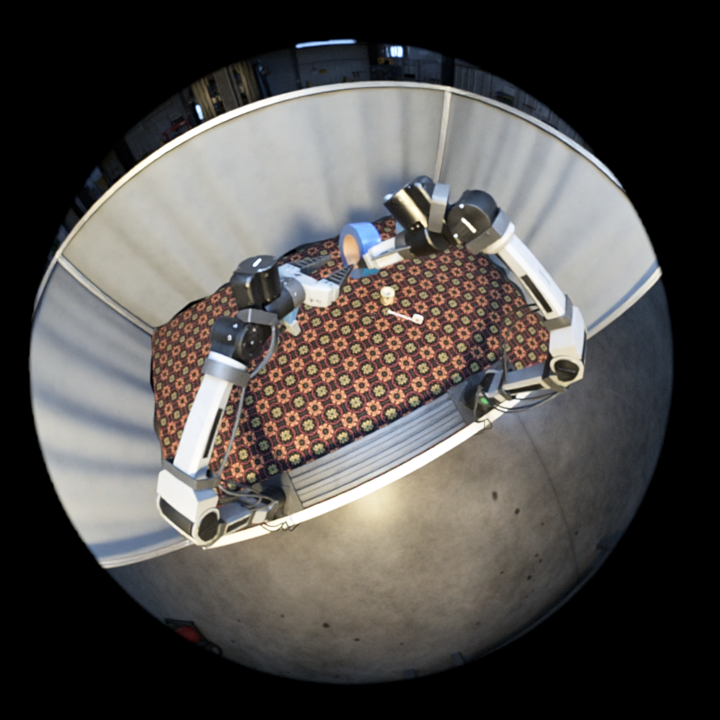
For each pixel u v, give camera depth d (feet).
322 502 2.103
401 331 2.712
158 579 3.562
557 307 0.786
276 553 4.105
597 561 2.567
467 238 0.805
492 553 3.669
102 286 1.960
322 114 1.721
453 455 4.640
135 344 2.622
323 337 2.767
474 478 4.398
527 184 1.787
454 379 2.449
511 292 2.809
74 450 1.097
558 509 3.746
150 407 2.543
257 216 2.598
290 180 2.354
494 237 0.718
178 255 2.411
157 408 2.612
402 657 2.648
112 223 1.498
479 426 2.246
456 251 3.139
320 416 2.430
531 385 1.303
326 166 2.368
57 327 1.196
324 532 4.261
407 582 3.668
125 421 2.032
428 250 1.002
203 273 2.894
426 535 4.058
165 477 0.774
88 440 1.325
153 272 2.434
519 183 1.899
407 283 2.964
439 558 3.816
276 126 1.653
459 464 4.553
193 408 0.863
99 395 1.721
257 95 4.607
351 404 2.451
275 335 1.104
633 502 2.918
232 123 1.421
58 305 1.209
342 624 3.301
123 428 1.922
